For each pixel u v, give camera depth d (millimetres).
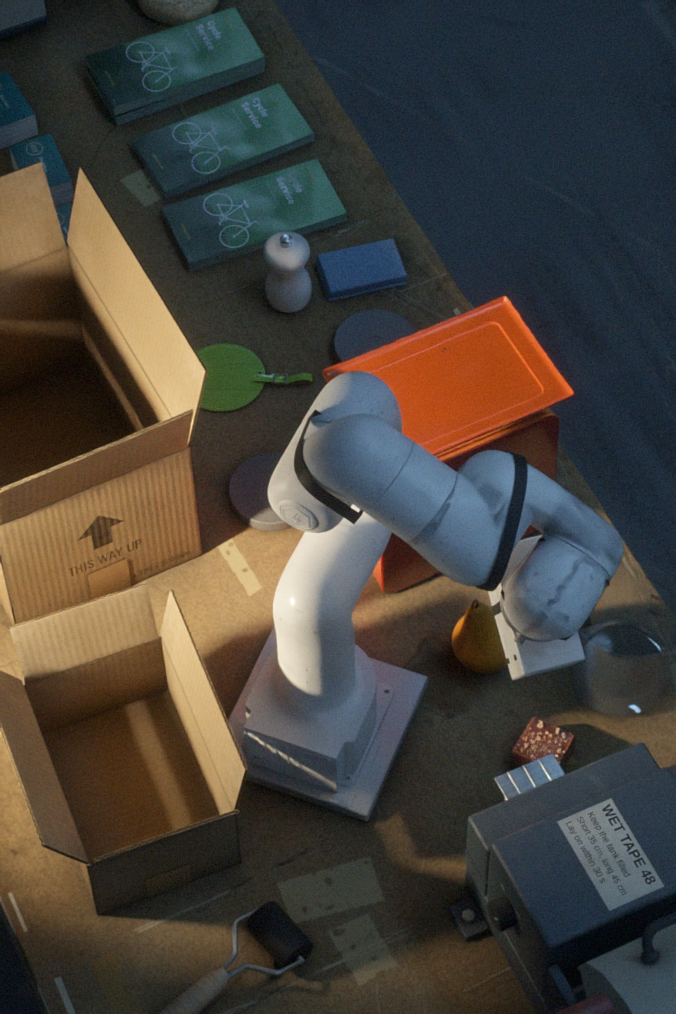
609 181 4345
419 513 2263
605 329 4164
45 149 3174
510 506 2277
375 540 2538
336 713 2641
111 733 2735
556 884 2438
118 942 2602
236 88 3277
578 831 2469
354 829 2670
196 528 2820
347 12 4584
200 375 2616
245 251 3117
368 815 2664
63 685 2676
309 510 2324
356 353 3007
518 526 2279
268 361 3025
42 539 2694
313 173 3173
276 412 2982
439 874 2639
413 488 2258
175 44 3281
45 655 2635
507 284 4221
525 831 2470
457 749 2722
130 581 2836
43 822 2486
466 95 4464
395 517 2270
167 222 3140
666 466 4006
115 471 2650
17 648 2618
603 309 4188
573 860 2452
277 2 4600
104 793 2694
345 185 3181
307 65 3298
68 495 2651
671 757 2713
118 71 3256
